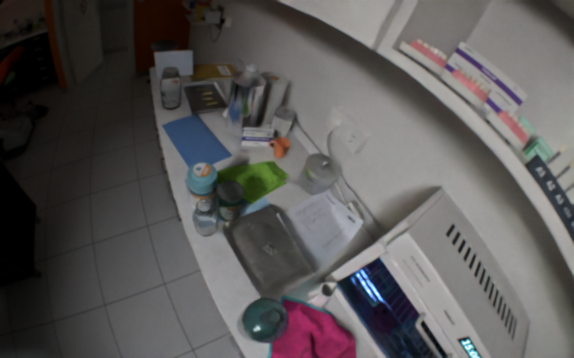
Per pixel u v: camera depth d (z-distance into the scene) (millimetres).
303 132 934
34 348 438
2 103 1075
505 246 405
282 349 438
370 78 626
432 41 297
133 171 1507
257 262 533
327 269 626
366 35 270
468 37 341
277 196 736
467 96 218
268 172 767
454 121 462
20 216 641
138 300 999
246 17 1095
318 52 760
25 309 534
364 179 766
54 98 1550
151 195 1455
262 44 1041
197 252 527
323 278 603
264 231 595
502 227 409
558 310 260
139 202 1381
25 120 1064
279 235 603
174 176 641
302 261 576
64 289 785
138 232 1252
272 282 512
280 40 915
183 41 2330
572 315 218
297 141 962
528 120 297
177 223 1411
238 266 545
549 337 267
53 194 1064
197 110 876
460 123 450
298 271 554
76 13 1244
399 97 570
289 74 937
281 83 828
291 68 914
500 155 192
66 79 1561
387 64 563
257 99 755
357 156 764
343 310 557
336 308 555
